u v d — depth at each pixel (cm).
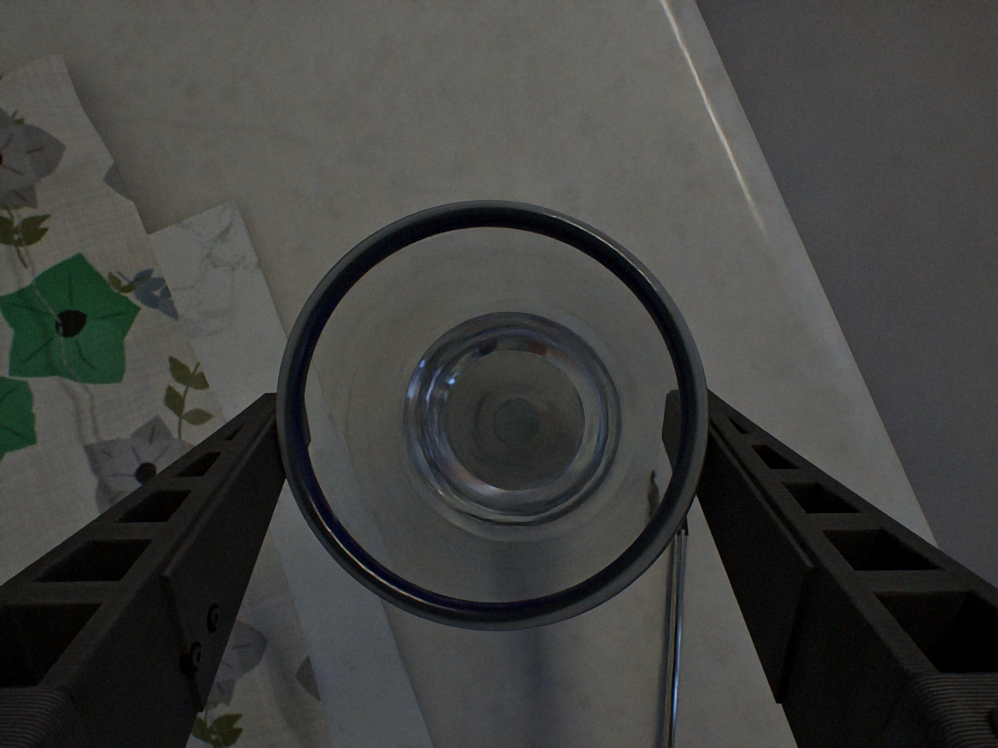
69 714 6.3
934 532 98.3
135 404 19.5
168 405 19.7
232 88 21.2
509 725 19.2
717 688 18.8
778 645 8.9
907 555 8.3
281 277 20.7
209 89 21.3
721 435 11.3
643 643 19.0
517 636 19.3
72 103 20.3
